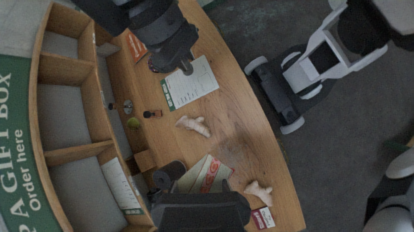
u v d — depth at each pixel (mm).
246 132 485
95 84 468
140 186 601
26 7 232
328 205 926
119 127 660
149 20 168
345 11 214
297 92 544
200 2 1154
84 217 307
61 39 460
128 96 663
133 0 139
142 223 406
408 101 536
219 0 1202
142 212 399
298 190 1052
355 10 158
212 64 520
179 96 565
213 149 524
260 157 469
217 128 518
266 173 461
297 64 472
